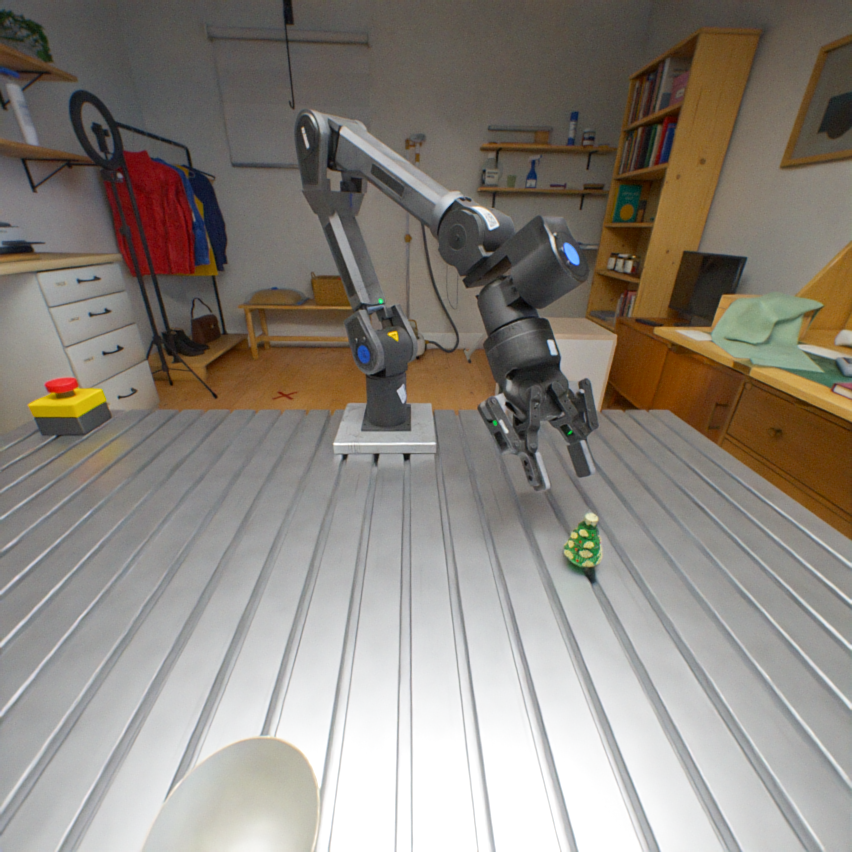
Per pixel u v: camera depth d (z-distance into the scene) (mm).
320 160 523
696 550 440
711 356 1080
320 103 2921
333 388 2803
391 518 478
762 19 1883
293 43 2774
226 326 3636
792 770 261
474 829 233
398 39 2796
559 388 425
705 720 287
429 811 240
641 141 2385
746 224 1970
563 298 3613
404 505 520
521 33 2801
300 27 2754
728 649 336
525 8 2744
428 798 245
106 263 1885
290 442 656
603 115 3023
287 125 2971
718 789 252
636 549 439
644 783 254
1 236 1693
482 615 361
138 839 227
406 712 299
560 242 383
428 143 3069
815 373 920
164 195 2502
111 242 2643
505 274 3508
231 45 2769
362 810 240
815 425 1169
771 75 1835
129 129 2349
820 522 486
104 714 283
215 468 568
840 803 247
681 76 2042
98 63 2529
